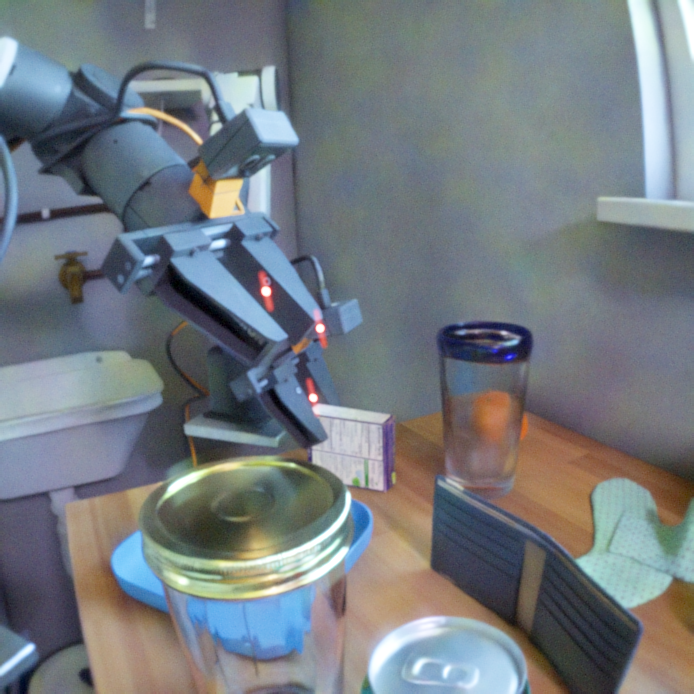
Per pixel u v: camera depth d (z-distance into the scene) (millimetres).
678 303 505
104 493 1208
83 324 1115
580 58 543
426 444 650
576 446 617
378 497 541
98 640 349
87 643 345
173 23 1053
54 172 359
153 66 302
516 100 644
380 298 1015
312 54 1082
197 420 710
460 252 798
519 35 612
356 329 1114
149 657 337
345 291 1129
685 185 525
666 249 507
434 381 909
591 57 530
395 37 831
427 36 763
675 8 457
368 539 449
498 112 676
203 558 208
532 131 634
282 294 366
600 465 568
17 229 1008
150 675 321
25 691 1167
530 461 592
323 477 269
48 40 938
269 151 320
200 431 692
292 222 1287
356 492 552
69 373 1103
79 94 332
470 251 779
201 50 1097
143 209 335
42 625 1185
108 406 921
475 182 743
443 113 771
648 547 411
